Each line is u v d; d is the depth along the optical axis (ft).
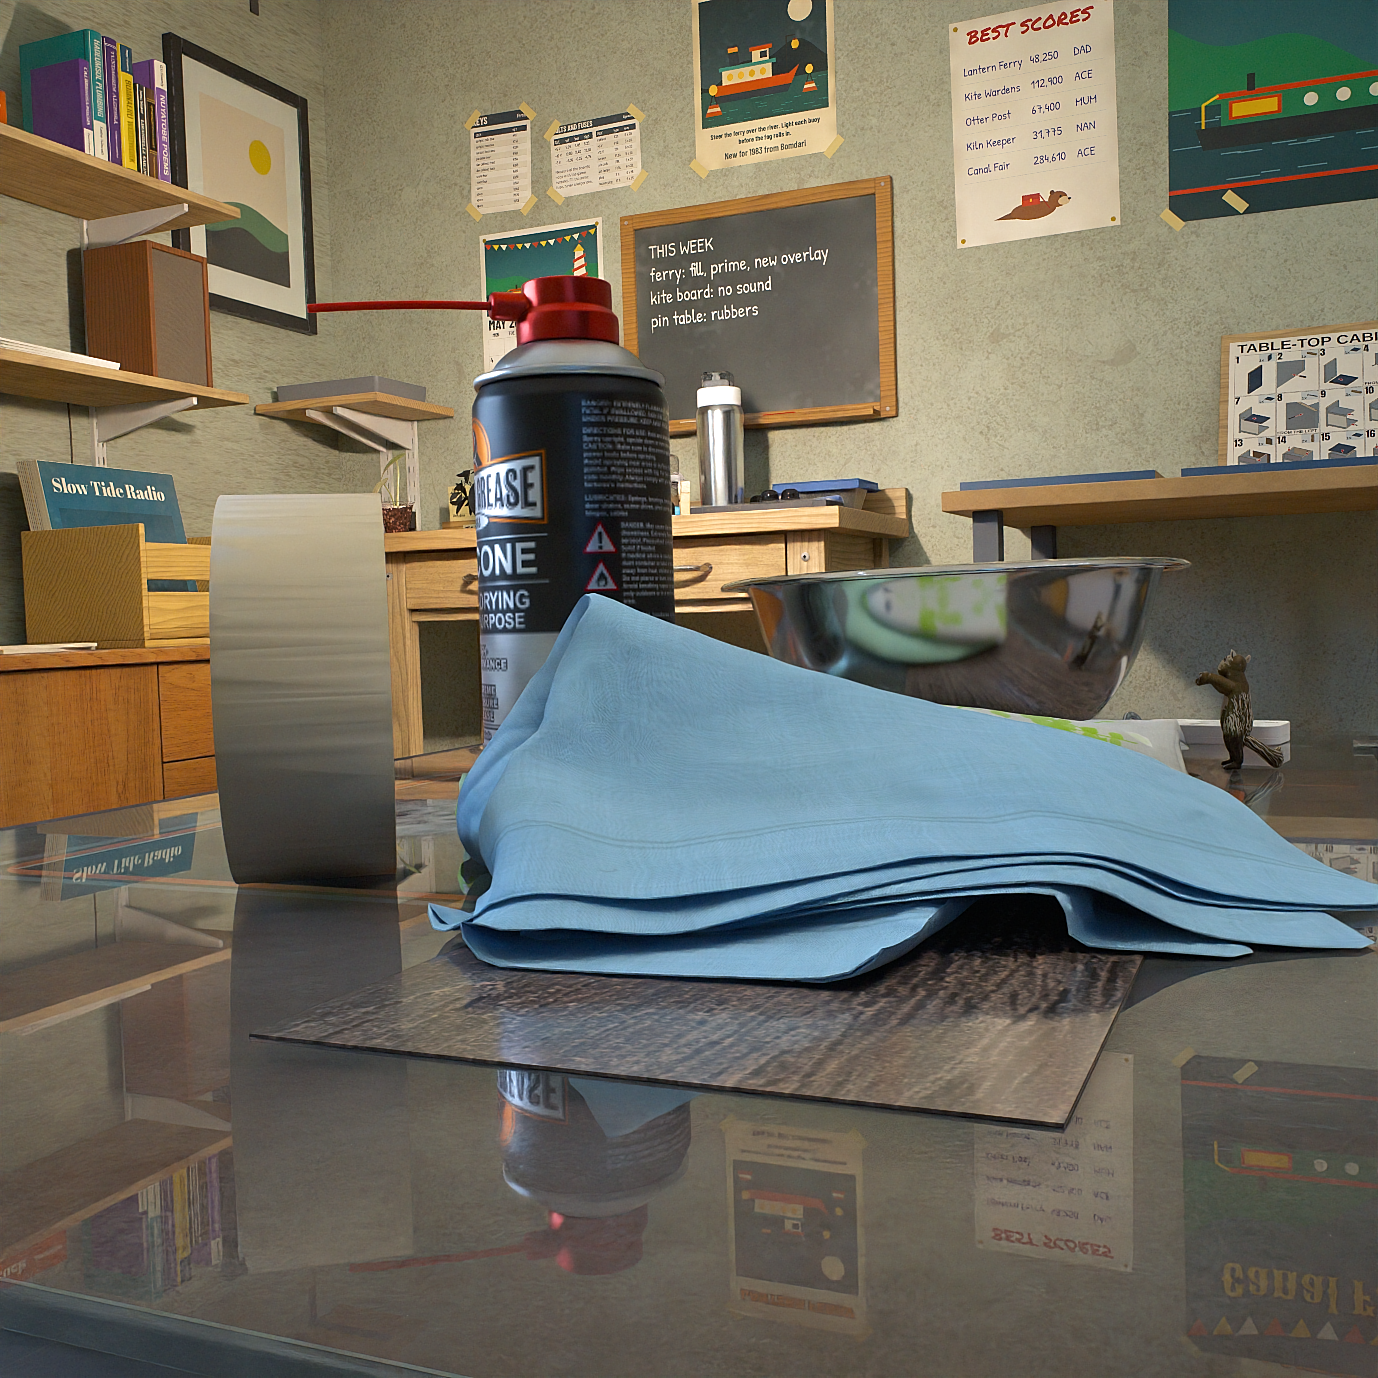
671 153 9.721
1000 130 8.847
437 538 8.857
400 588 9.142
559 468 2.156
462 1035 0.897
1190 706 8.603
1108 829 1.214
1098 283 8.672
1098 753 1.457
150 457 9.170
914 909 1.063
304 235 10.476
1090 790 1.298
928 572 2.087
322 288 10.778
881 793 1.298
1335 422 7.804
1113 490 6.816
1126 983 0.971
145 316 8.271
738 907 1.092
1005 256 8.882
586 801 1.277
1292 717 8.383
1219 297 8.408
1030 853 1.122
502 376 2.185
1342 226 8.130
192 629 8.639
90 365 7.627
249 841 1.350
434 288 10.522
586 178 9.980
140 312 8.284
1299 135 8.188
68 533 7.771
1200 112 8.388
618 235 9.912
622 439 2.180
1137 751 1.731
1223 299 8.400
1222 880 1.181
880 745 1.392
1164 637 8.640
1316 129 8.151
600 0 9.864
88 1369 0.540
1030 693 2.205
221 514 1.374
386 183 10.633
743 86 9.488
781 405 9.480
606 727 1.386
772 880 1.107
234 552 1.332
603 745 1.373
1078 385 8.753
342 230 10.812
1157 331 8.555
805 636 2.285
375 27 10.593
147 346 8.278
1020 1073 0.791
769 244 9.449
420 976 1.050
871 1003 0.941
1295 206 8.217
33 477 7.928
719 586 8.273
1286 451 7.832
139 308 8.285
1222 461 7.949
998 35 8.818
